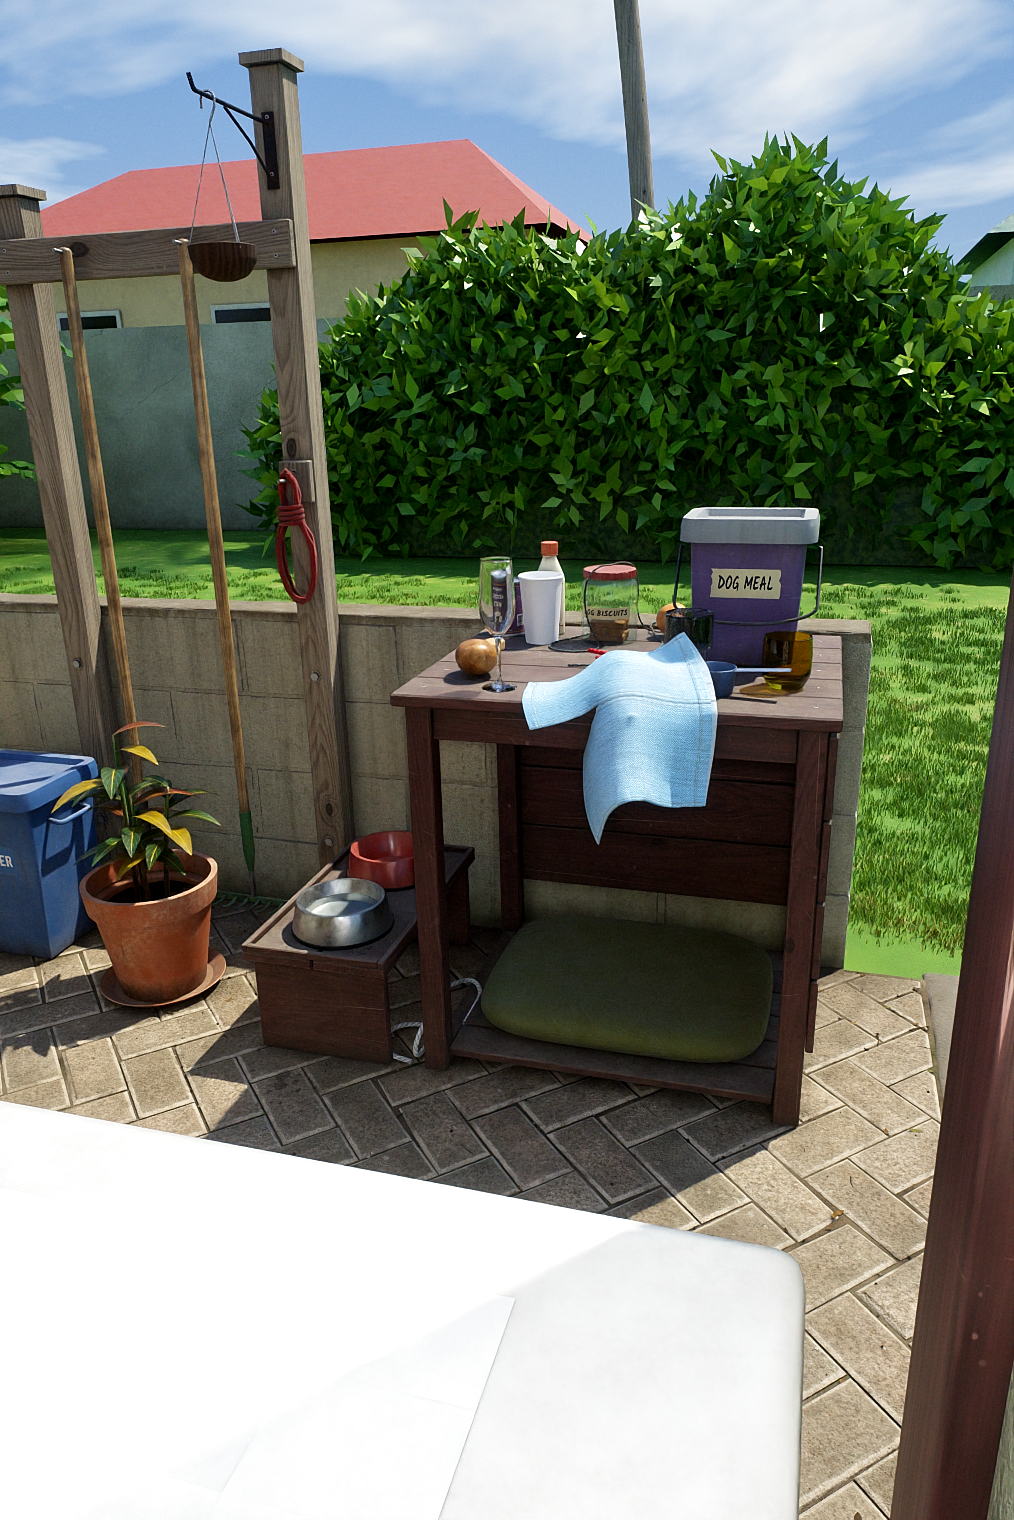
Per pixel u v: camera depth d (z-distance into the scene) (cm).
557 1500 35.9
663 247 747.2
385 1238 47.3
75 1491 36.6
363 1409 39.2
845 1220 162.9
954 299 708.6
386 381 808.8
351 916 200.2
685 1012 197.6
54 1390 40.3
